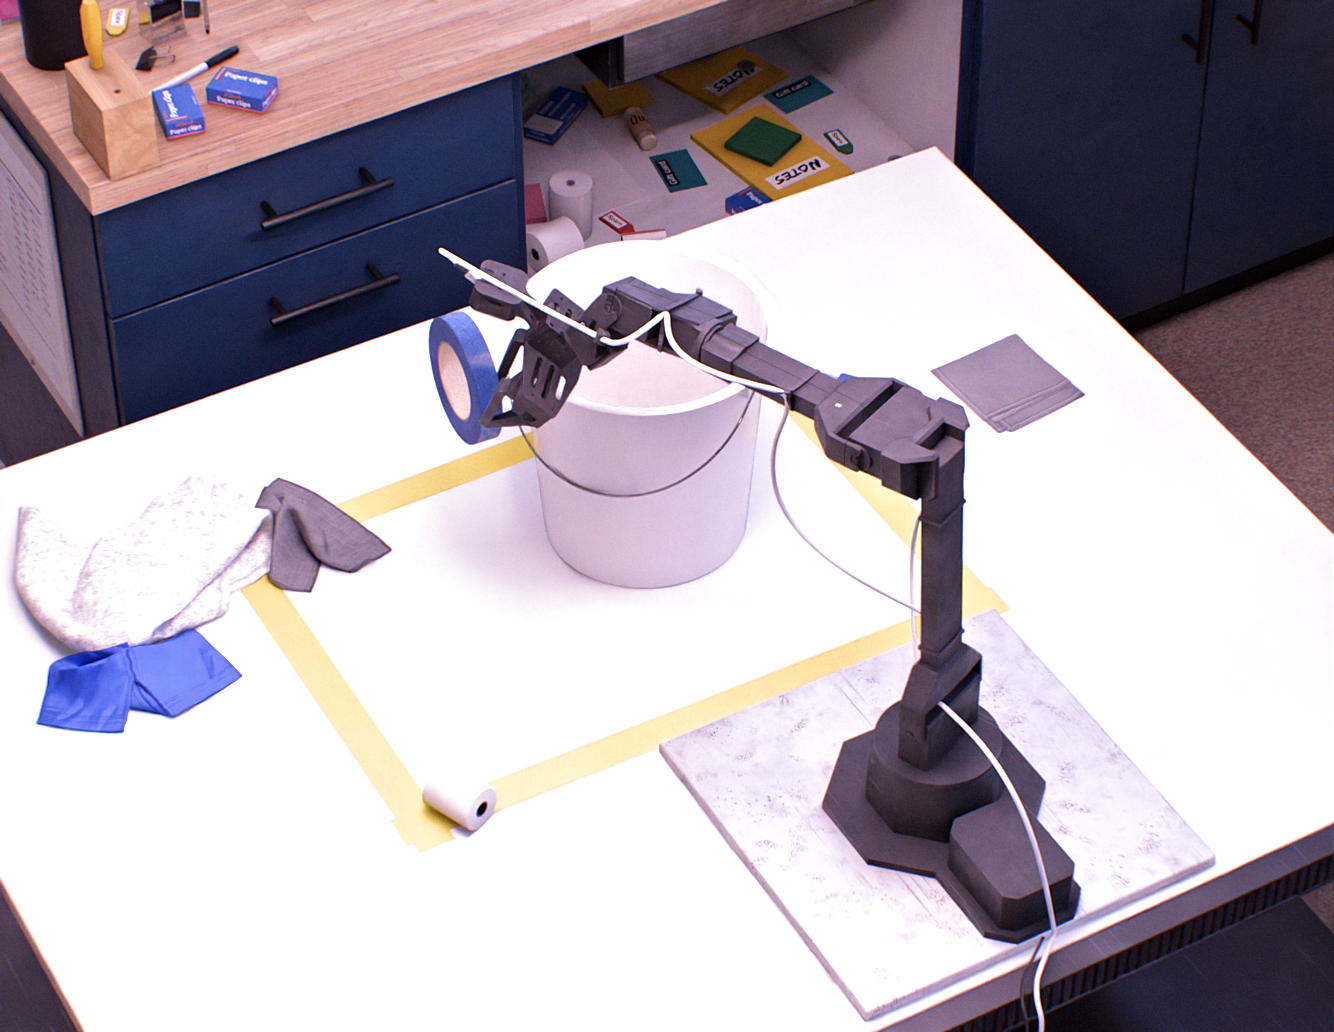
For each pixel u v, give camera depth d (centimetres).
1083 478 377.0
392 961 327.2
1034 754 344.5
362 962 327.2
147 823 340.6
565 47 411.1
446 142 414.9
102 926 330.7
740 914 331.2
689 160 472.2
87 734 349.7
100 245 397.5
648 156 473.1
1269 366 506.7
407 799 342.7
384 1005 323.2
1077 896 329.3
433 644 358.9
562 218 453.3
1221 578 365.1
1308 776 343.6
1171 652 356.9
